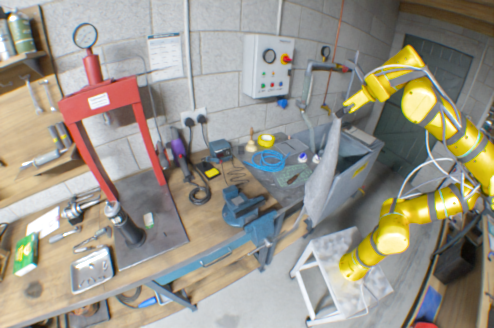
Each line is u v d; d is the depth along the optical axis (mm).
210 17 678
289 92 1263
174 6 558
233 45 830
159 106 782
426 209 450
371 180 2310
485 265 498
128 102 514
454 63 1283
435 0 912
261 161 1107
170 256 544
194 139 1011
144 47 589
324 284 1229
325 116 1740
